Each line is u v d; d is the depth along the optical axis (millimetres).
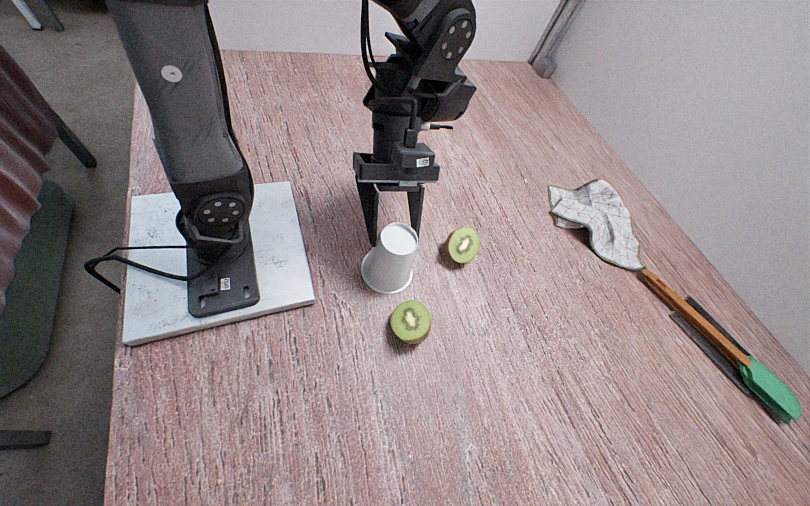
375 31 714
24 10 1580
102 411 930
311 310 411
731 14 549
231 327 379
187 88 216
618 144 765
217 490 302
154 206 419
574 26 815
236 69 624
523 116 769
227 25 614
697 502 394
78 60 1614
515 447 381
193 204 294
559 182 666
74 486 839
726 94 573
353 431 352
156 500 290
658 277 559
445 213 550
